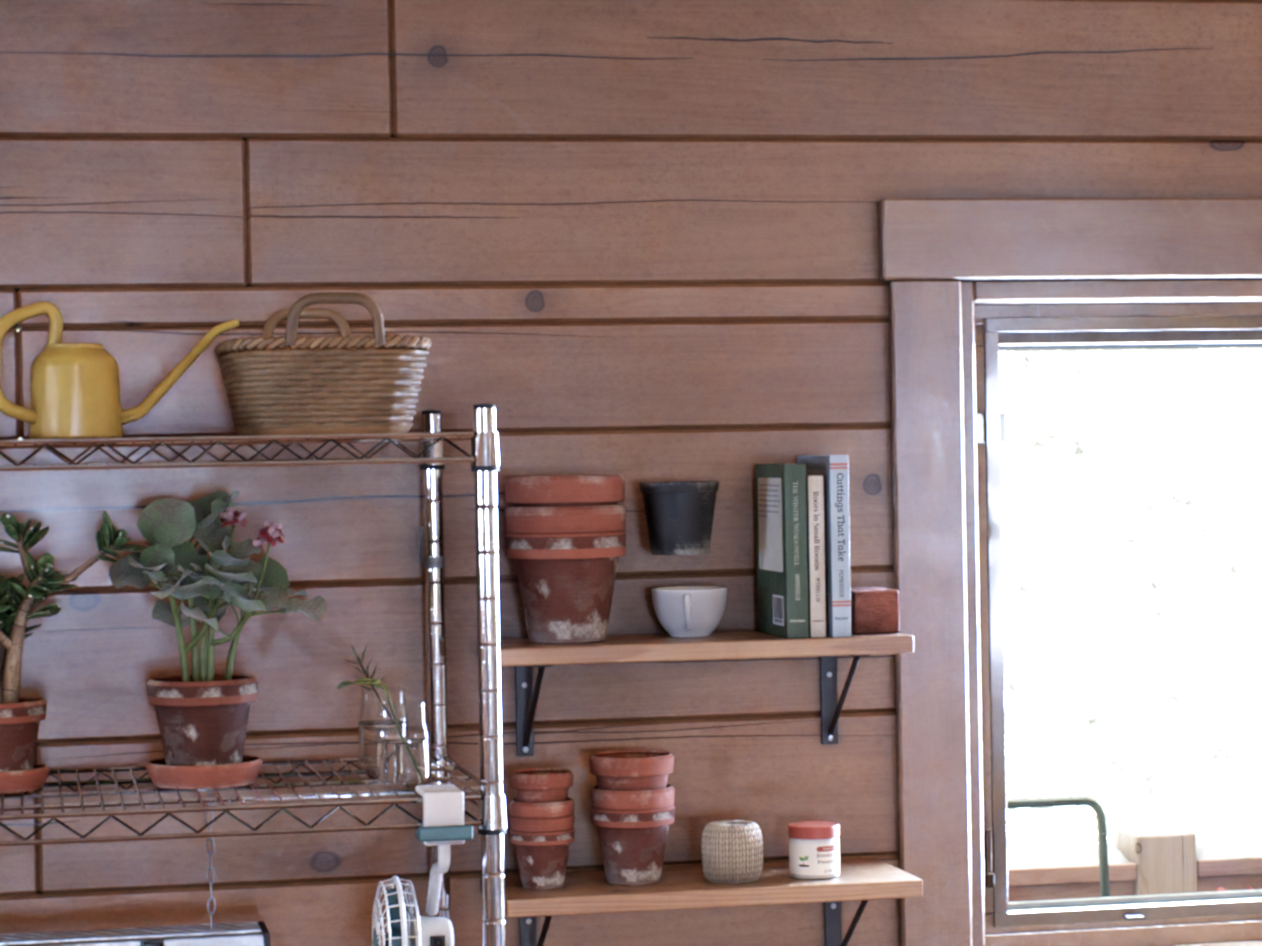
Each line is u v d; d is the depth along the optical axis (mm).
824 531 3695
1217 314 4051
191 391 3689
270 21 3706
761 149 3832
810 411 3847
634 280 3800
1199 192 3951
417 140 3745
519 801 3639
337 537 3726
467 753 3759
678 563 3813
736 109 3824
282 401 3303
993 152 3894
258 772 3431
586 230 3787
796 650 3647
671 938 3814
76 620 3663
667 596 3693
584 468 3788
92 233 3664
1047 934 4007
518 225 3770
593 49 3787
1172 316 4024
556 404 3780
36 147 3650
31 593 3375
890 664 3870
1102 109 3923
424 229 3746
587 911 3577
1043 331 3991
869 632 3712
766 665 3837
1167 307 4036
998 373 3976
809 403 3846
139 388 3677
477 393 3760
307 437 3227
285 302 3711
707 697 3821
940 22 3878
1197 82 3949
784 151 3838
